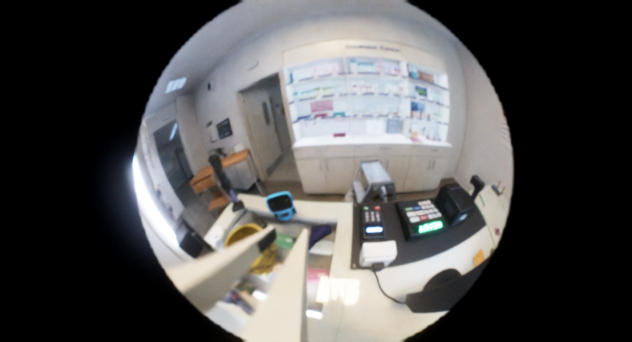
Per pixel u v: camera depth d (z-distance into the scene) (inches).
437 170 51.06
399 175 58.49
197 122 80.12
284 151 167.36
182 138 62.70
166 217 10.33
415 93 40.61
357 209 19.83
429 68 27.84
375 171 41.36
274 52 44.68
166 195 41.97
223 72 50.35
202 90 58.06
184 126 61.42
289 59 41.51
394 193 35.63
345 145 55.88
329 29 33.24
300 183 92.88
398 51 29.14
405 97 42.10
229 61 44.96
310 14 24.46
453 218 9.86
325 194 77.77
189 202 78.42
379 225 14.56
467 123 37.49
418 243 11.31
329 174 66.12
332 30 33.57
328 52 37.83
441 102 37.27
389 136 58.56
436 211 13.08
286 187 90.32
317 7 17.65
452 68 21.45
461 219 9.16
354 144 54.32
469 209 7.85
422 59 26.45
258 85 105.71
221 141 88.08
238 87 59.14
